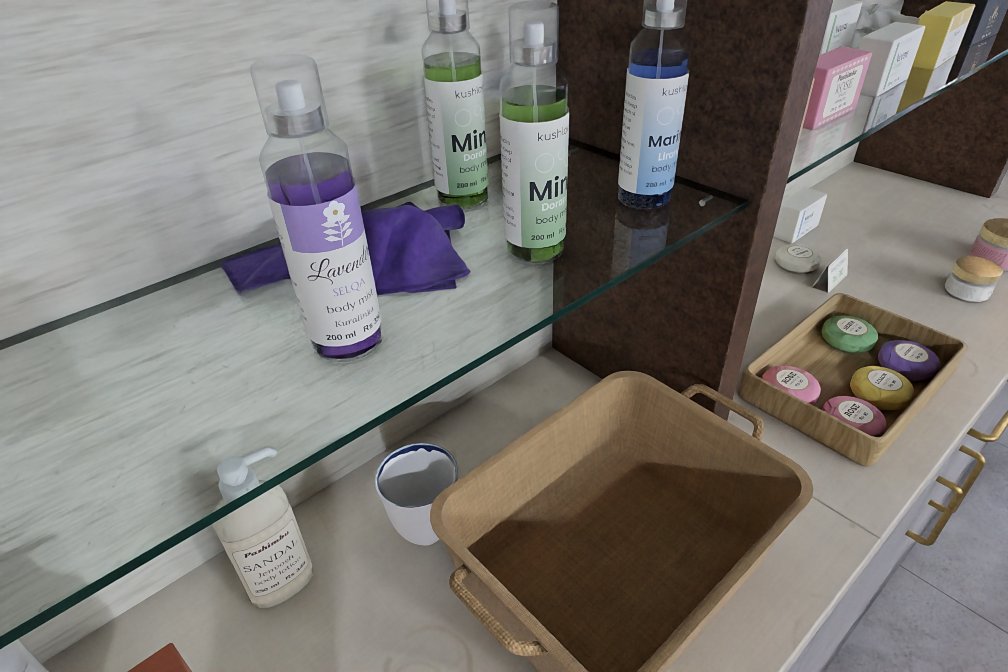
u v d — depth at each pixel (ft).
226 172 1.640
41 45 1.292
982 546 5.305
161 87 1.461
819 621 1.944
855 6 2.933
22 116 1.320
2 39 1.250
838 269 3.310
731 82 1.786
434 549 2.170
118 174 1.480
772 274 3.432
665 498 2.282
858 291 3.284
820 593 2.009
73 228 1.468
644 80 1.645
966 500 5.661
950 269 3.416
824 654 3.499
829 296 3.257
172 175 1.558
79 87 1.362
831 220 3.874
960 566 5.169
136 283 1.612
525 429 2.593
